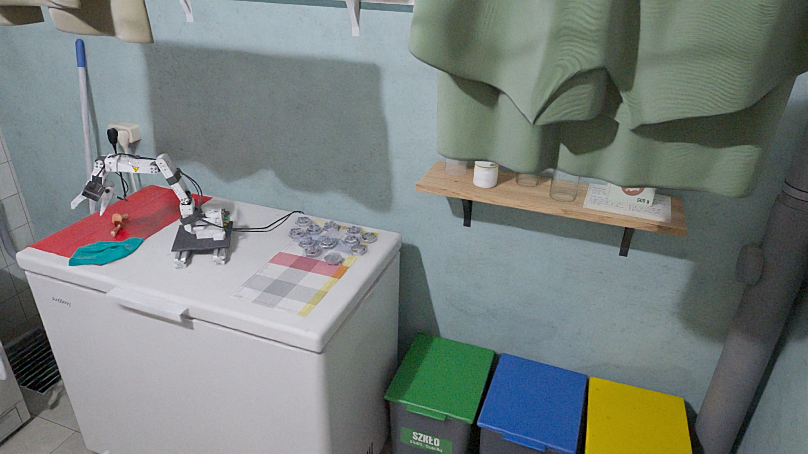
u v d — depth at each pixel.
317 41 1.702
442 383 1.771
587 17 0.654
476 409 1.680
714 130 0.720
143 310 1.448
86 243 1.668
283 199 2.017
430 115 1.674
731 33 0.617
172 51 1.910
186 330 1.482
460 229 1.808
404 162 1.775
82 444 2.053
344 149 1.834
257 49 1.788
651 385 1.804
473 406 1.687
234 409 1.559
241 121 1.934
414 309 2.020
